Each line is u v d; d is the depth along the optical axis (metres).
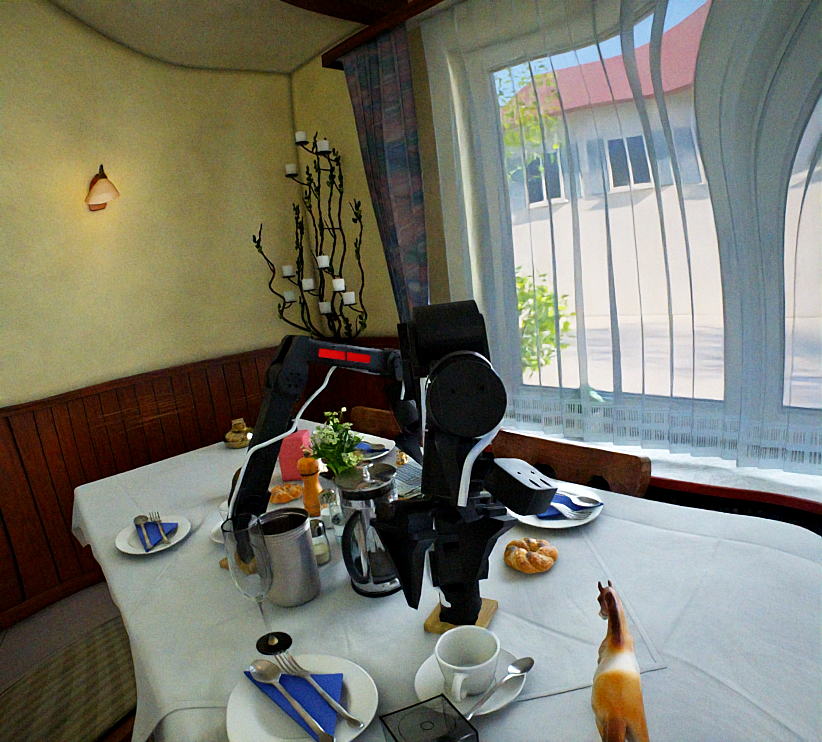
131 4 1.824
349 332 2.490
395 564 0.413
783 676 0.501
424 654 0.631
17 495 1.810
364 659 0.631
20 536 1.829
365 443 1.491
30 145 1.808
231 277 2.563
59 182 1.859
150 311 2.273
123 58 2.011
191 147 2.327
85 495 1.321
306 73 2.576
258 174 2.628
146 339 2.268
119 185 2.068
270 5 1.823
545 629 0.648
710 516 0.851
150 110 2.108
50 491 1.893
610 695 0.370
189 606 0.771
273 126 2.661
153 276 2.269
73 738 0.829
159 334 2.313
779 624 0.556
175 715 0.522
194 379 2.438
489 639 0.558
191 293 2.416
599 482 1.633
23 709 0.920
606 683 0.382
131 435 2.218
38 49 1.858
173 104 2.194
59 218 1.870
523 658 0.562
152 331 2.287
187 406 2.419
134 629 0.689
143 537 0.994
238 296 2.598
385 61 1.879
